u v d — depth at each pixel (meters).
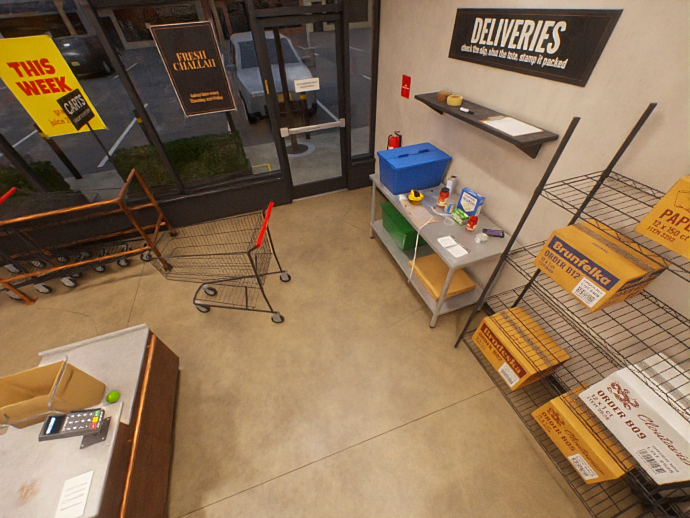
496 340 1.888
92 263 3.093
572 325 1.778
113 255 2.887
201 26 2.617
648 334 1.390
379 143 3.823
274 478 1.747
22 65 2.408
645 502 1.551
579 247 1.224
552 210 1.708
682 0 1.010
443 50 2.229
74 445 1.126
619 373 1.200
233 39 7.066
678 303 1.248
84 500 0.991
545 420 1.660
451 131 2.389
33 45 2.352
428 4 2.252
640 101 1.196
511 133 1.584
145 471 1.513
